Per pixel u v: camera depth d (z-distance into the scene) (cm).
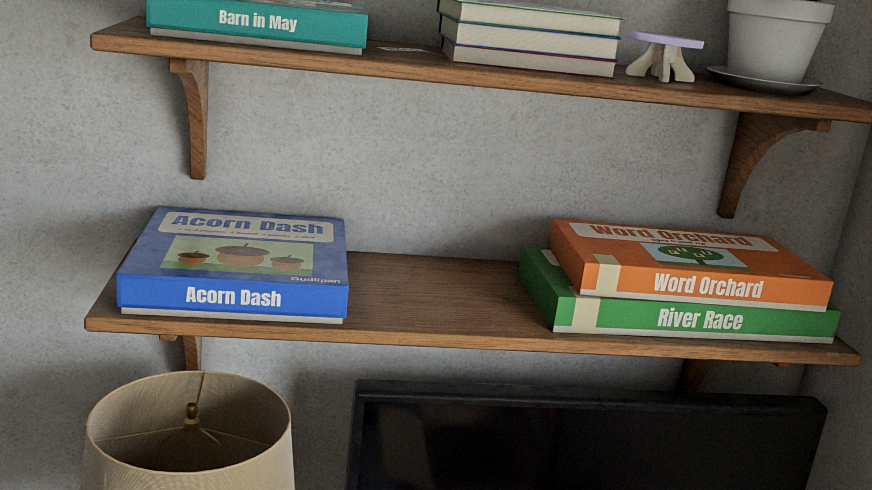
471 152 127.5
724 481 132.3
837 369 138.6
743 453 131.0
